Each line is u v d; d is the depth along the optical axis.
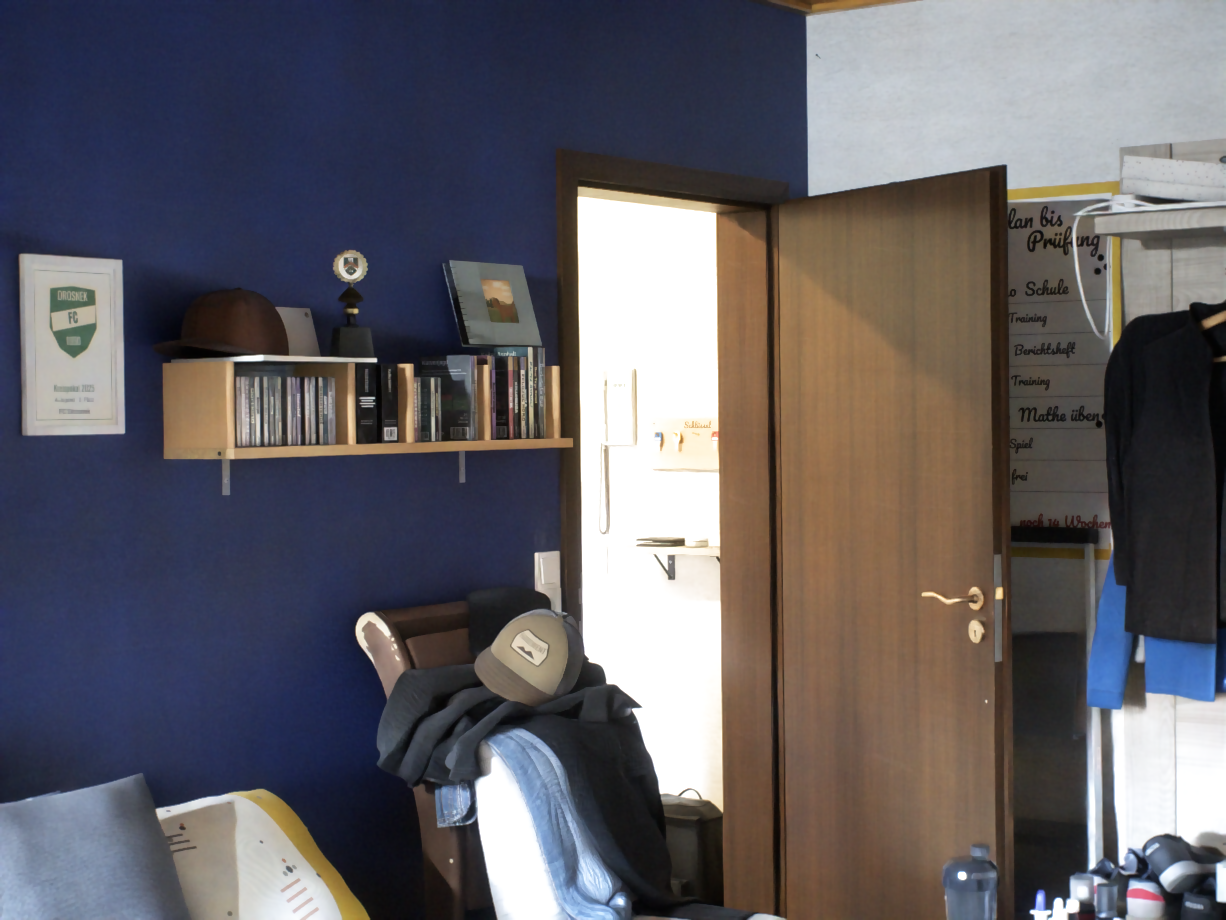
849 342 5.200
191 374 3.797
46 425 3.622
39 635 3.622
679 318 5.882
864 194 5.133
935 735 4.939
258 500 4.032
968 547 4.819
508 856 3.956
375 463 4.292
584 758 4.067
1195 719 5.030
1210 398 4.767
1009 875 4.761
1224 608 4.673
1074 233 4.909
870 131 5.522
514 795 3.964
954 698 4.875
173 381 3.825
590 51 4.866
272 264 4.060
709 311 5.824
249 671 4.014
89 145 3.706
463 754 3.921
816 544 5.341
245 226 4.004
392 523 4.333
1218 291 4.972
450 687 4.082
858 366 5.170
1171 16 5.047
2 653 3.561
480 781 3.979
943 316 4.879
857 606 5.195
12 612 3.577
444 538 4.462
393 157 4.333
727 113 5.322
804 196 5.619
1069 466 5.223
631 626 6.003
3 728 3.563
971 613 4.815
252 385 3.793
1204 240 4.989
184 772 3.884
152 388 3.822
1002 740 4.764
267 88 4.049
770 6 5.478
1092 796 5.087
